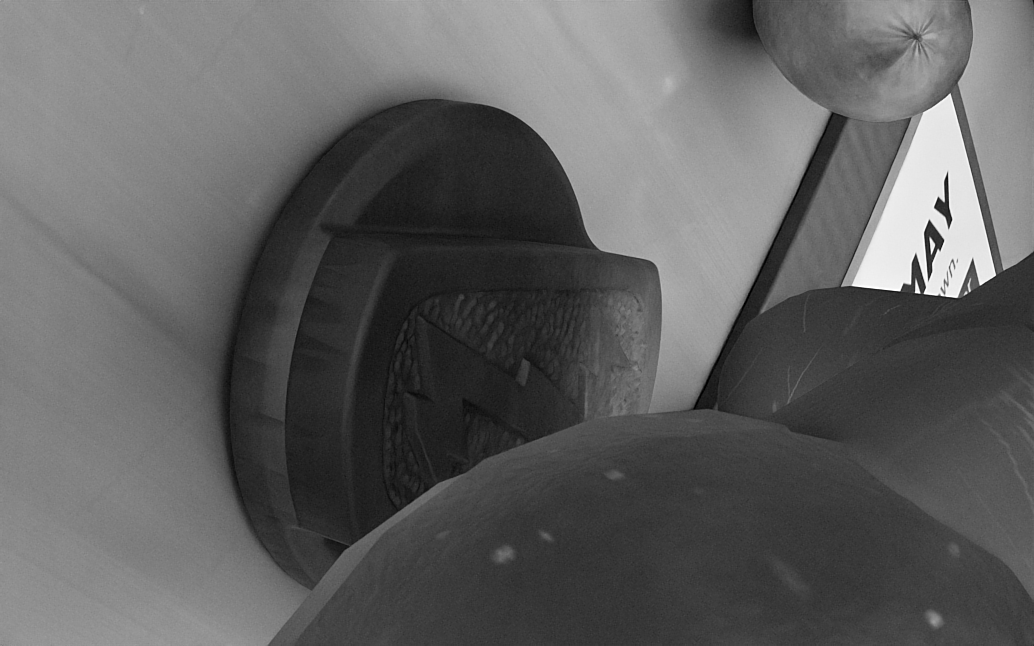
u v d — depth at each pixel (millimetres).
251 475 138
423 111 142
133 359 129
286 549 142
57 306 122
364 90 143
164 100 126
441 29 150
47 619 128
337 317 129
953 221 254
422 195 142
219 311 135
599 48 170
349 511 131
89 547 130
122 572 133
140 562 134
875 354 52
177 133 128
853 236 226
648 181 184
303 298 132
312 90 138
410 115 142
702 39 187
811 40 168
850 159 220
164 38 124
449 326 135
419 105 145
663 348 194
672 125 185
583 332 150
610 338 153
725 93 194
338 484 131
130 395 130
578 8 166
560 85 166
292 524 138
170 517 136
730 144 197
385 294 128
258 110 134
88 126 121
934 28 162
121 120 123
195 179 130
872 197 229
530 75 162
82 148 121
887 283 235
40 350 122
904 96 166
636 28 175
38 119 117
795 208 213
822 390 50
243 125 133
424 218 143
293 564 143
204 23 127
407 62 147
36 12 114
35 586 126
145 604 136
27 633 126
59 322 123
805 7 168
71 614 130
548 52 163
